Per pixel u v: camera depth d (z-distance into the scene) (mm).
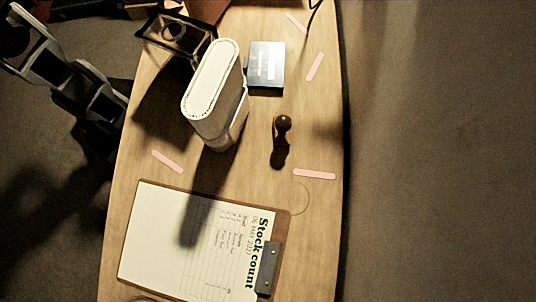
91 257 1330
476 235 144
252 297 441
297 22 606
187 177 528
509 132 124
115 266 489
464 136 173
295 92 554
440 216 195
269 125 540
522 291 89
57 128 1612
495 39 134
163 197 518
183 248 483
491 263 122
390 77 329
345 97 565
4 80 1848
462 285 145
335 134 517
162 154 549
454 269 160
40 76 723
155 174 538
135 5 1656
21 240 1406
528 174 104
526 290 86
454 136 187
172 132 561
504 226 118
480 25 148
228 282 454
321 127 525
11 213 1472
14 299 1286
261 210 488
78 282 1291
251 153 527
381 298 275
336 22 598
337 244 454
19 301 1280
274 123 519
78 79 851
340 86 546
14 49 596
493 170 137
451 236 173
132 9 1682
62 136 1588
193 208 504
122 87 1430
